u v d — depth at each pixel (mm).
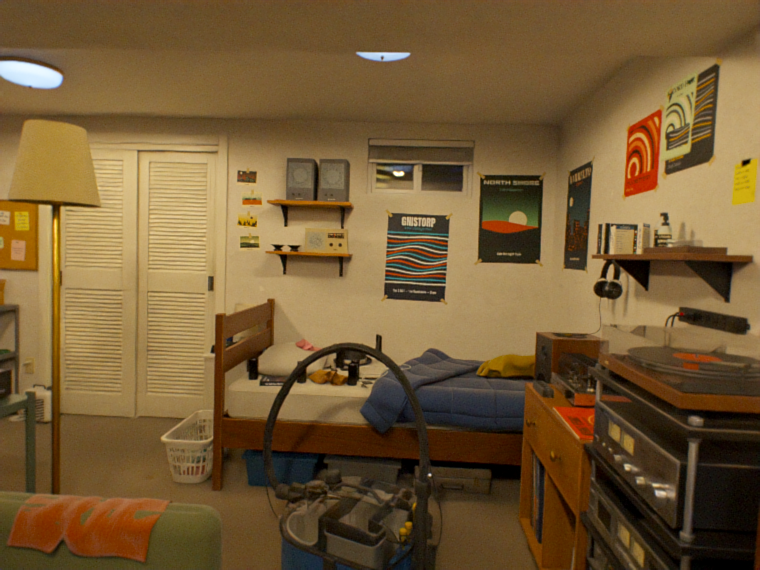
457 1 1358
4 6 1480
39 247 3620
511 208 3414
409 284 3483
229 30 1587
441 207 3444
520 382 2826
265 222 3523
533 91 2711
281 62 2426
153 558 1227
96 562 1236
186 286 3648
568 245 3064
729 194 1530
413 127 3428
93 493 2543
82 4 1451
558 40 1575
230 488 2649
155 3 1429
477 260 3447
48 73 2571
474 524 2377
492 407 2490
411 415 2502
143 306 3674
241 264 3548
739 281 1468
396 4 1386
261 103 3108
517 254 3427
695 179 1717
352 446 2564
